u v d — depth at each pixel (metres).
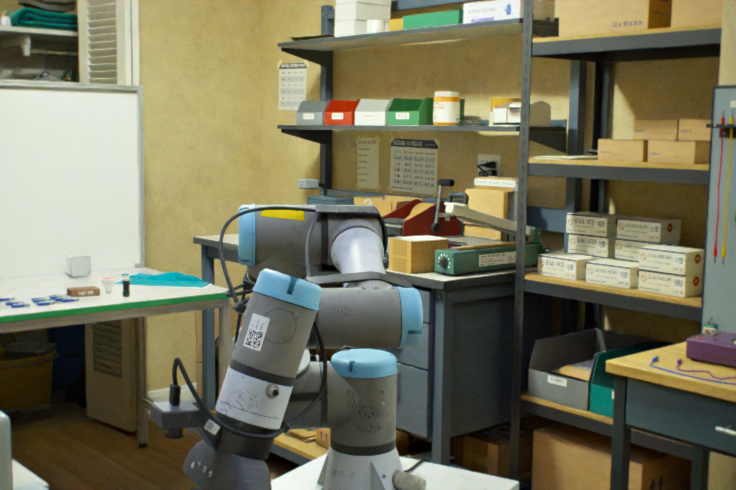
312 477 1.430
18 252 3.669
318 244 1.163
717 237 2.150
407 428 3.051
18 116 3.619
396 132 4.029
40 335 4.976
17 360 4.404
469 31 3.342
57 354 4.611
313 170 4.480
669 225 2.870
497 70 3.585
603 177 2.764
